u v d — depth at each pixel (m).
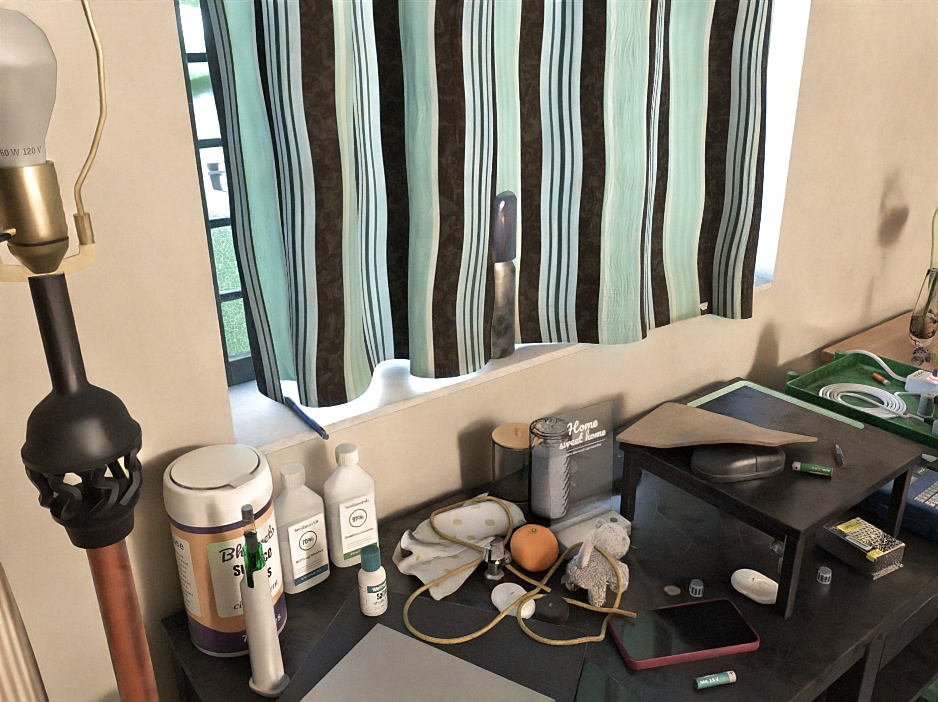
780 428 1.048
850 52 1.478
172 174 0.795
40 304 0.487
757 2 1.244
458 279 1.069
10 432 0.773
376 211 1.091
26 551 0.816
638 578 0.956
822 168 1.537
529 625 0.852
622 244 1.205
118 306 0.800
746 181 1.332
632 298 1.239
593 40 1.104
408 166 1.048
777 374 1.665
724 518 1.072
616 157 1.161
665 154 1.298
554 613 0.881
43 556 0.828
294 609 0.913
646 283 1.323
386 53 1.027
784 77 1.428
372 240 1.100
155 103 0.766
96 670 0.903
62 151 0.729
